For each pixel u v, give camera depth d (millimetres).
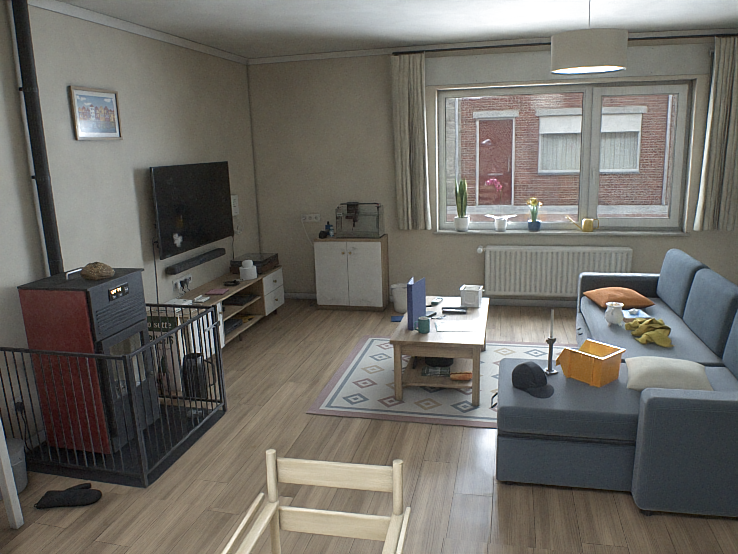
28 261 3225
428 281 6000
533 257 5555
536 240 5644
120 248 4029
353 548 2373
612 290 4169
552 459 2642
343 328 5299
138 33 4137
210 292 4706
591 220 5504
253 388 4028
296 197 6130
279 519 1498
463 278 5905
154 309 4307
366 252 5647
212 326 3452
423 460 3032
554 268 5531
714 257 5288
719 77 4775
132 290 3264
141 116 4222
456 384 3671
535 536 2400
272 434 3365
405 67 5347
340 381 4085
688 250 5330
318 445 3224
